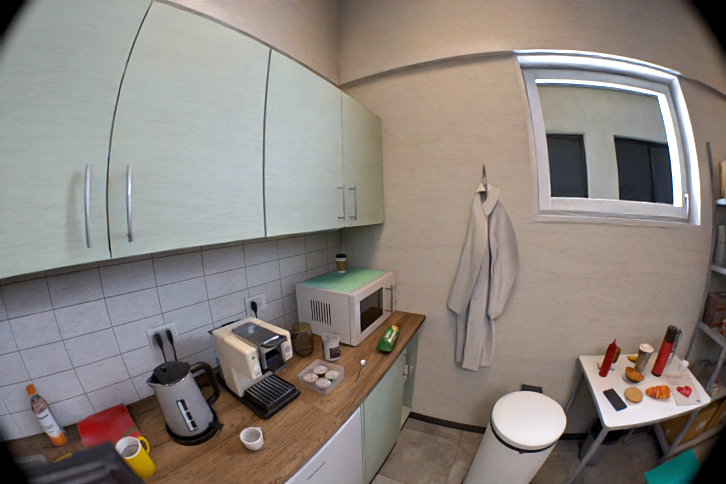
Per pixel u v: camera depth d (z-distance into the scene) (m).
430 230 1.323
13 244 0.120
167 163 0.432
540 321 1.041
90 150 0.266
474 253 1.086
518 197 1.059
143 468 0.253
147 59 0.322
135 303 0.574
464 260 1.164
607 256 0.824
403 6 1.175
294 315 1.261
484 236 1.038
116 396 0.441
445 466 1.016
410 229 1.382
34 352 0.204
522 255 1.077
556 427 0.561
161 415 0.491
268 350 0.644
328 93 0.930
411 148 1.320
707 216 0.358
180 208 0.473
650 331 0.645
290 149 0.776
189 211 0.494
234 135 0.584
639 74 0.548
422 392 1.442
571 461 0.703
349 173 1.102
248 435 0.487
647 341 0.651
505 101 1.012
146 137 0.376
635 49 0.464
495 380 1.183
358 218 1.187
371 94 1.398
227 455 0.424
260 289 1.064
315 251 1.407
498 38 0.943
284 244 1.194
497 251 1.083
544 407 0.688
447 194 1.250
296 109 0.781
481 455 0.728
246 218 0.644
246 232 0.646
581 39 0.673
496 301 1.079
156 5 0.274
